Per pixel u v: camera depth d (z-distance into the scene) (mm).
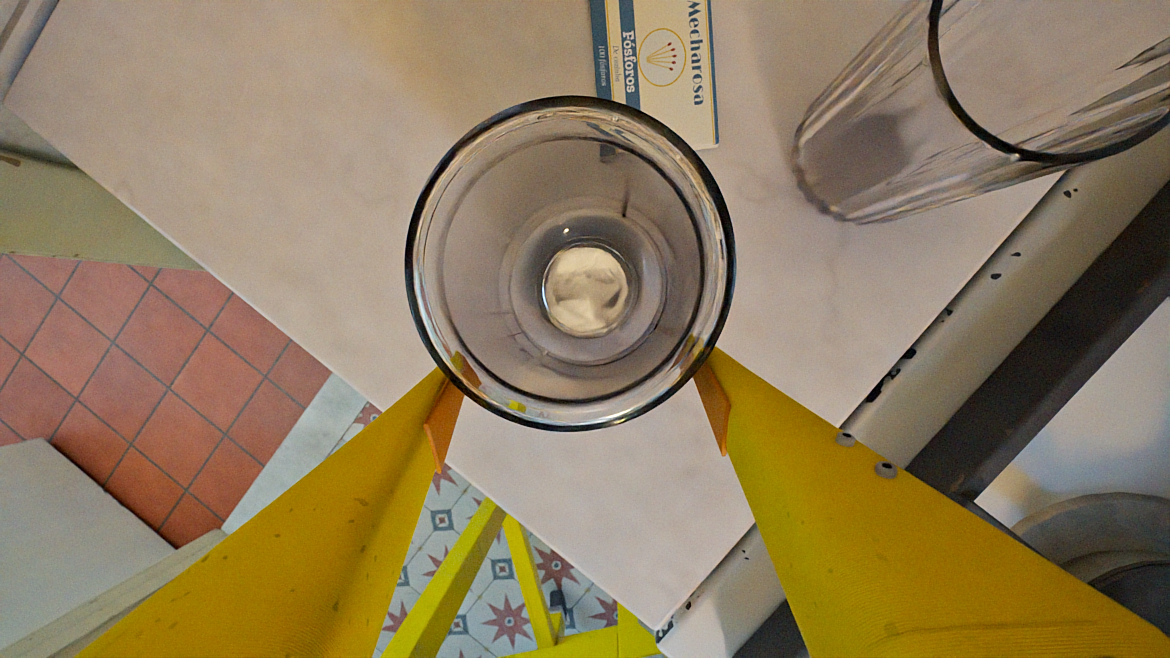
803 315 216
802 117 211
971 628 53
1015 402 198
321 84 231
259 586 67
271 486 1229
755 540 238
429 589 611
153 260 392
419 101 227
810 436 87
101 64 241
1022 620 53
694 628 243
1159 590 198
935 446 219
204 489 1252
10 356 1282
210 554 74
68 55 242
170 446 1254
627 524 231
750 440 91
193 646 59
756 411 97
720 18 211
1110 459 219
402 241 232
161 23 236
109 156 244
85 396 1268
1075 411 219
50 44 243
